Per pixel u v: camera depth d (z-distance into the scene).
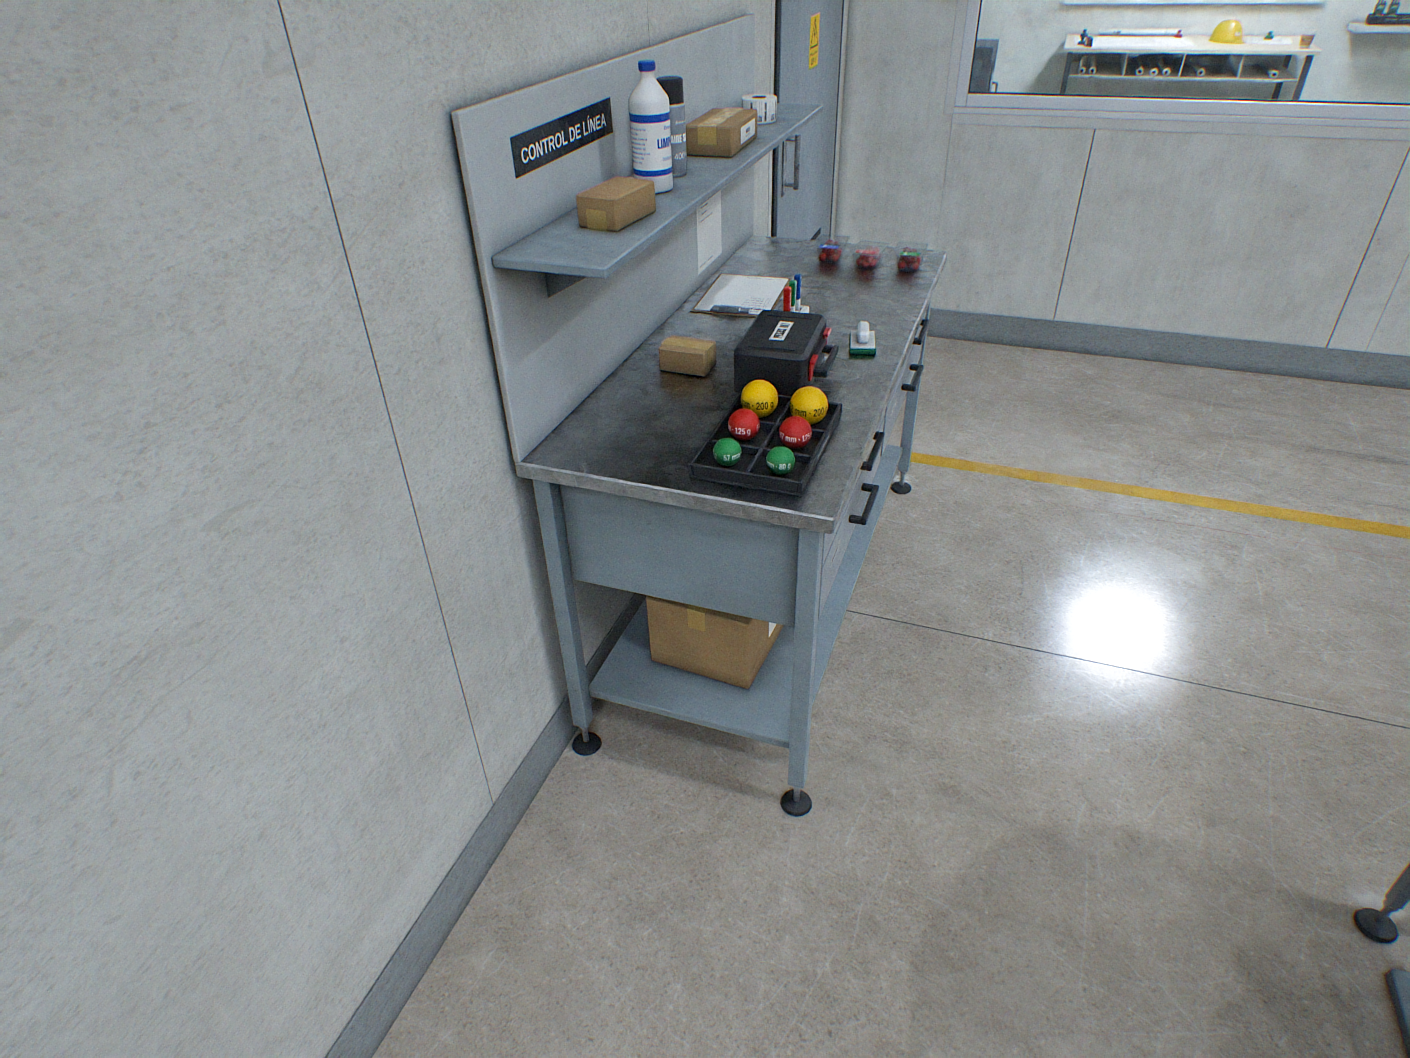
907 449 3.178
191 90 0.989
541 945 1.875
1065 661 2.528
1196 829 2.060
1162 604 2.719
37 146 0.849
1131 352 4.155
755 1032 1.716
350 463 1.346
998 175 3.935
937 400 3.884
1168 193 3.743
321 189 1.194
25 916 0.980
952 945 1.848
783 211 3.336
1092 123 3.696
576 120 1.746
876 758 2.260
